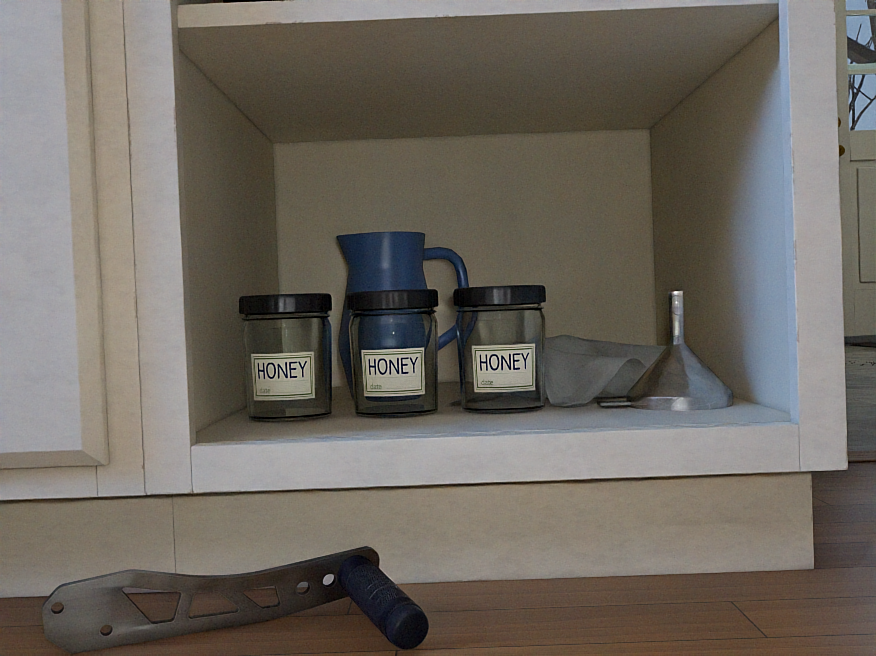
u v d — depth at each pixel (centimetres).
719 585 79.4
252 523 83.3
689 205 112.1
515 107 113.9
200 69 91.2
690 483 82.9
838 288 74.9
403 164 131.4
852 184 453.2
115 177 75.2
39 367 73.6
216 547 83.4
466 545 83.2
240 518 83.3
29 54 73.0
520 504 83.0
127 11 74.8
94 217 74.4
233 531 83.3
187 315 76.2
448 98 107.7
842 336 75.0
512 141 131.2
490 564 83.2
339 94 103.7
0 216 73.3
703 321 108.0
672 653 64.4
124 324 75.4
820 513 104.3
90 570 83.5
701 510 82.9
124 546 83.4
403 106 111.0
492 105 112.3
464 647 67.1
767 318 87.0
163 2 74.8
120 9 74.8
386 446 75.5
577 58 92.4
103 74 75.0
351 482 75.6
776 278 84.3
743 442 75.2
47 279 73.4
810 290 74.9
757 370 90.2
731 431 75.2
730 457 75.3
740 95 92.2
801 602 74.2
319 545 83.3
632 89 106.7
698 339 110.4
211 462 75.6
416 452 75.5
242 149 110.3
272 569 74.3
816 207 74.7
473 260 131.7
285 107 109.2
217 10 77.8
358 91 102.7
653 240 131.3
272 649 68.1
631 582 81.2
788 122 75.0
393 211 131.6
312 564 75.4
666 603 75.2
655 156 128.3
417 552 83.2
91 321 74.1
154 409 75.6
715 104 100.4
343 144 131.4
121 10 74.8
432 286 131.8
